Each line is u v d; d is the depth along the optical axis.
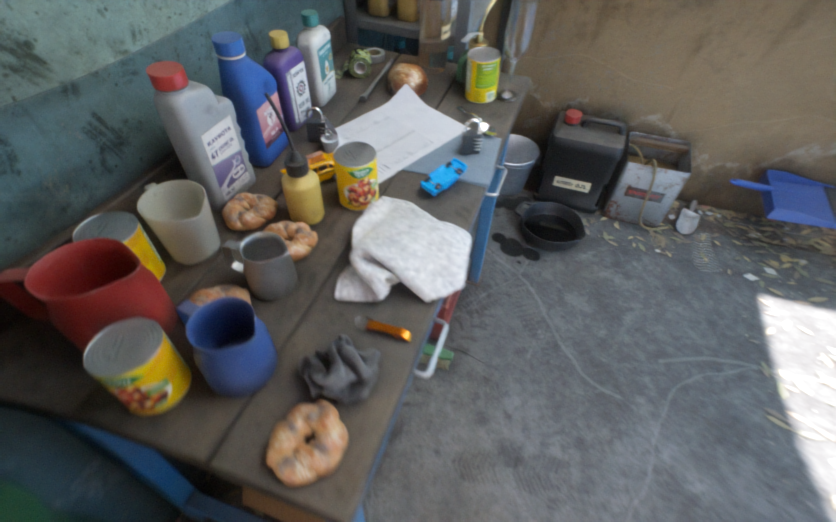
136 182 0.785
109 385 0.533
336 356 0.590
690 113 1.877
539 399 1.477
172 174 0.843
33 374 0.630
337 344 0.637
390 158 0.962
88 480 0.925
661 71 1.807
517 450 1.369
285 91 0.950
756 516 1.303
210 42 0.883
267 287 0.685
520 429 1.411
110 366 0.525
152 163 0.829
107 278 0.668
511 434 1.400
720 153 1.948
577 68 1.898
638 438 1.406
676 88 1.831
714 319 1.705
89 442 0.844
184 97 0.691
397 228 0.750
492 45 1.951
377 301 0.713
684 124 1.912
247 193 0.839
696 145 1.955
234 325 0.638
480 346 1.600
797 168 1.910
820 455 1.419
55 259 0.596
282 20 1.068
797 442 1.435
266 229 0.787
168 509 1.191
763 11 1.623
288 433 0.550
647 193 1.855
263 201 0.824
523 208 2.093
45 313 0.646
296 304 0.707
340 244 0.795
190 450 0.562
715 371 1.565
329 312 0.698
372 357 0.608
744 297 1.776
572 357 1.581
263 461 0.554
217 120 0.757
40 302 0.694
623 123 1.931
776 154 1.893
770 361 1.601
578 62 1.881
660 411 1.464
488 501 1.278
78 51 0.679
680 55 1.754
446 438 1.387
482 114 1.090
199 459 0.556
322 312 0.698
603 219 2.048
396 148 0.986
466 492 1.291
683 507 1.295
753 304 1.756
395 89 1.114
